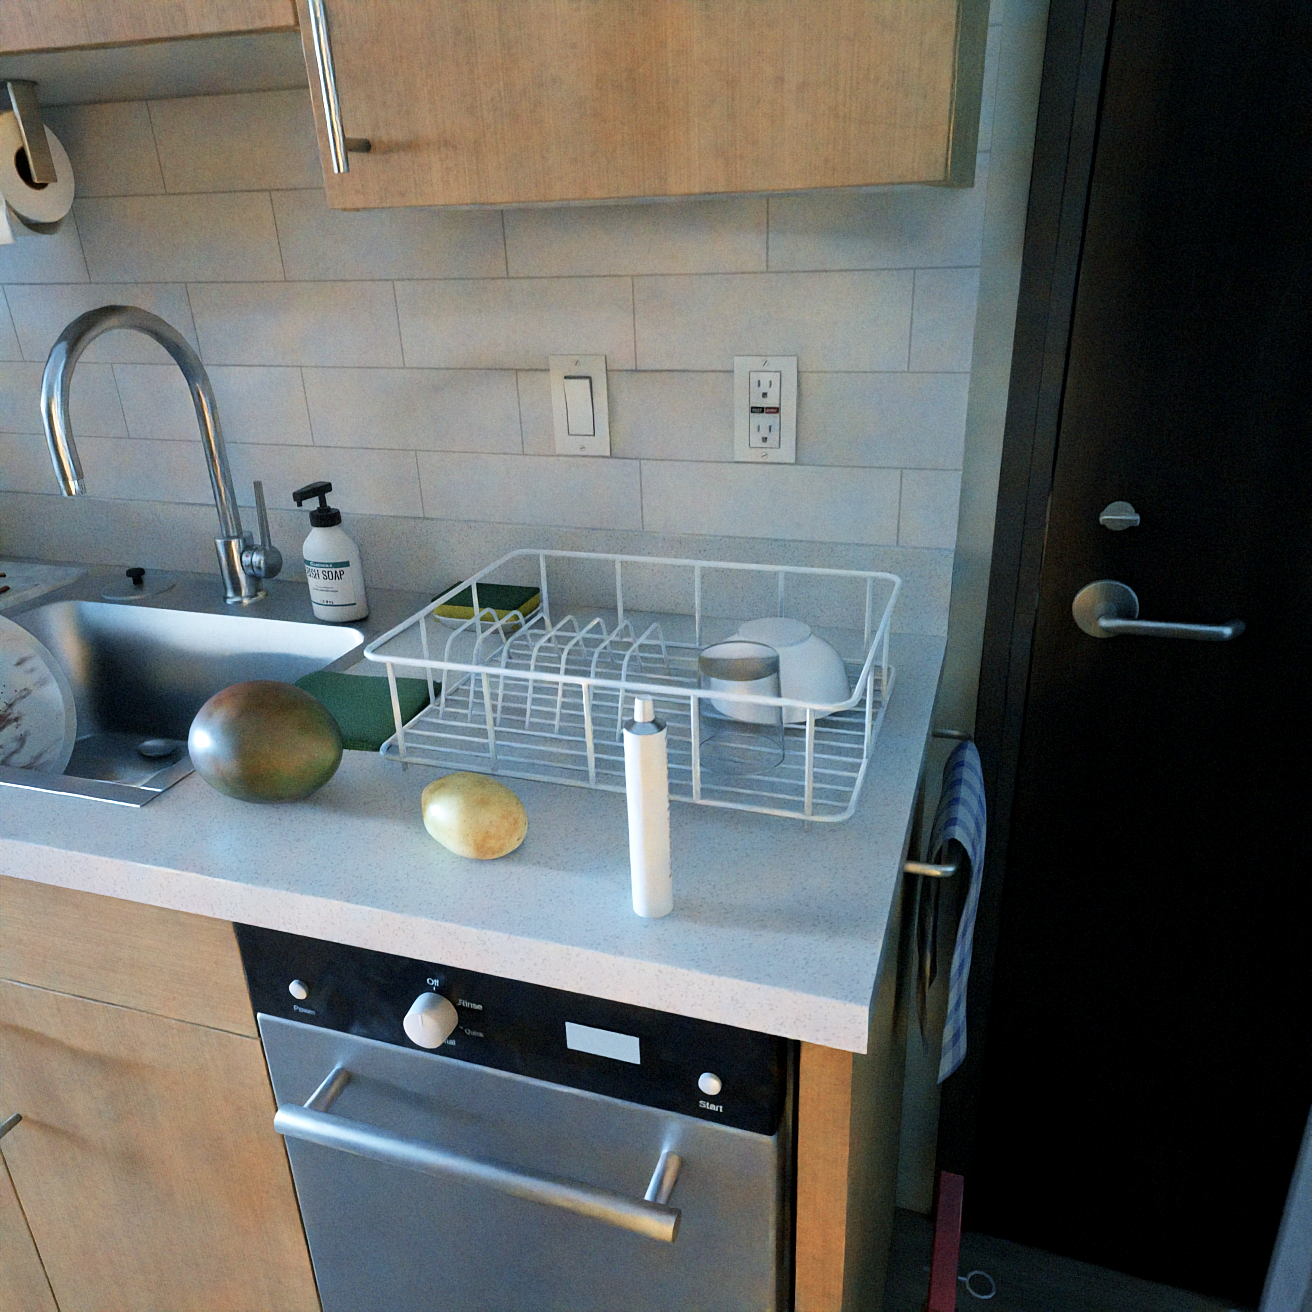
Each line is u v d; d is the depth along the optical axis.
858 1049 0.644
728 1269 0.796
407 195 0.841
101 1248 1.120
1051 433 1.051
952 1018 1.055
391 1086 0.844
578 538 1.263
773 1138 0.732
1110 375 1.014
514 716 0.980
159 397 1.401
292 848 0.814
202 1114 0.964
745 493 1.185
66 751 1.325
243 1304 1.070
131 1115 1.003
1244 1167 1.310
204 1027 0.914
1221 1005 1.234
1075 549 1.087
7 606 1.370
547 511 1.277
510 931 0.708
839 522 1.162
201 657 1.348
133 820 0.863
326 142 0.846
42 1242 1.157
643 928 0.706
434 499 1.323
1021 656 1.149
